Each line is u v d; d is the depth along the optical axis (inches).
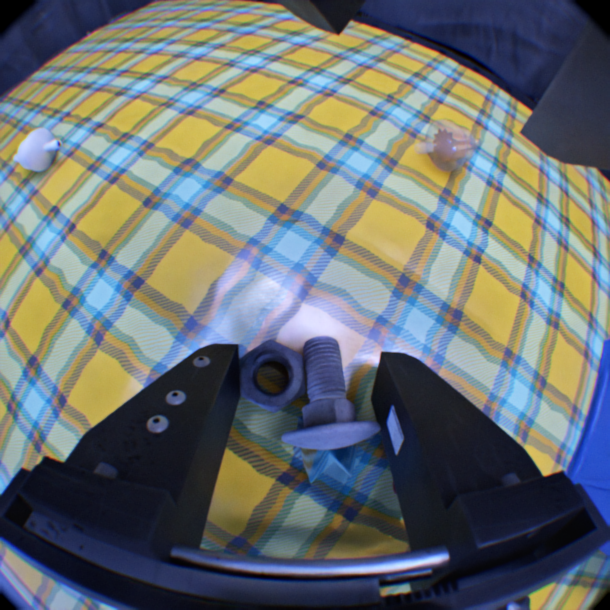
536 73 8.32
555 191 7.30
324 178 6.35
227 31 9.12
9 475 3.83
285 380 5.09
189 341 5.11
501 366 5.35
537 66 7.94
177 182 6.17
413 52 9.39
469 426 2.89
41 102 7.68
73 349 4.90
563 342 5.65
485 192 6.80
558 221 6.84
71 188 6.10
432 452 2.56
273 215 5.95
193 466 2.35
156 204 5.98
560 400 5.19
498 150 7.52
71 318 5.09
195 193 6.08
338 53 8.61
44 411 4.43
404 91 7.94
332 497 4.47
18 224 5.71
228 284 5.45
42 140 5.45
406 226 6.10
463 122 7.71
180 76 7.75
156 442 2.46
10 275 5.23
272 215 5.95
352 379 5.15
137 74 7.91
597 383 5.27
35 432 4.25
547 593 3.51
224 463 4.55
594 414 4.76
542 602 3.42
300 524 4.28
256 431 4.77
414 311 5.58
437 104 7.96
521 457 2.35
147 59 8.34
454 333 5.49
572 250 6.59
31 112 7.43
